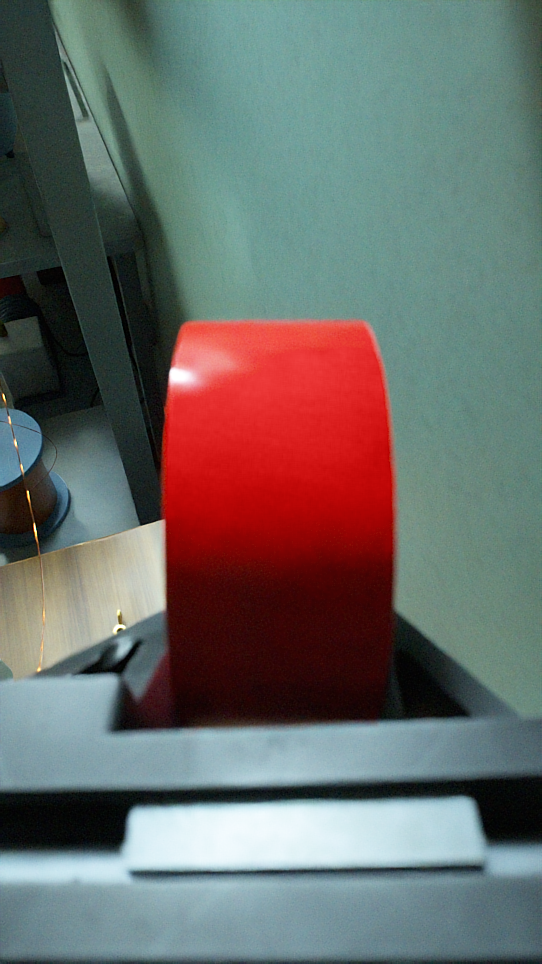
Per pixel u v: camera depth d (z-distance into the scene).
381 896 0.057
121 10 0.697
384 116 0.237
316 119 0.295
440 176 0.214
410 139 0.225
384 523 0.083
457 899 0.056
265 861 0.063
